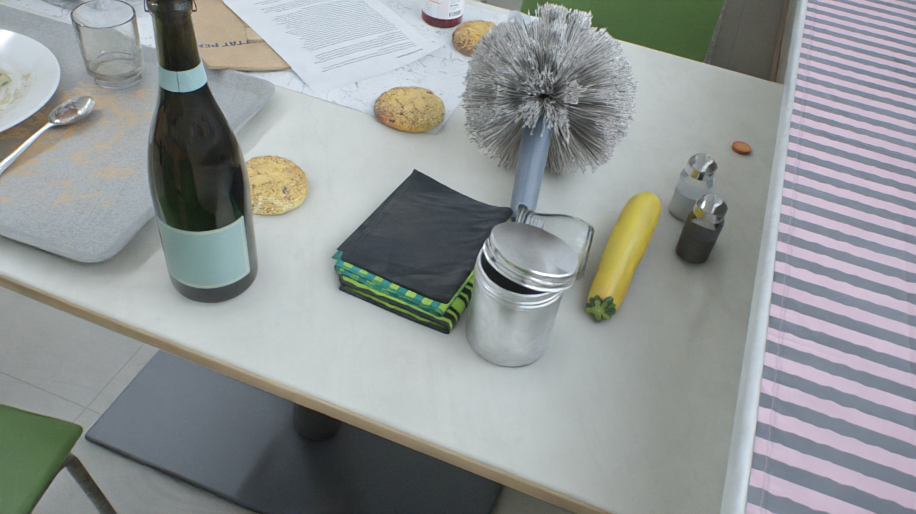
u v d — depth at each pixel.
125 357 1.613
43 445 0.950
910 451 0.530
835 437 0.532
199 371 1.585
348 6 1.212
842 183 0.743
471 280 0.808
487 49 0.876
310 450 1.483
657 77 1.166
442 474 1.474
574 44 0.826
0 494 0.901
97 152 0.907
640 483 0.676
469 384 0.733
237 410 1.529
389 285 0.786
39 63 0.993
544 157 0.890
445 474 1.475
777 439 0.526
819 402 0.552
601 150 0.898
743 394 0.563
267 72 1.070
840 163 0.766
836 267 0.656
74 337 1.636
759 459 0.513
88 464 1.437
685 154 1.032
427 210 0.866
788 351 0.583
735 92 1.157
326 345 0.748
